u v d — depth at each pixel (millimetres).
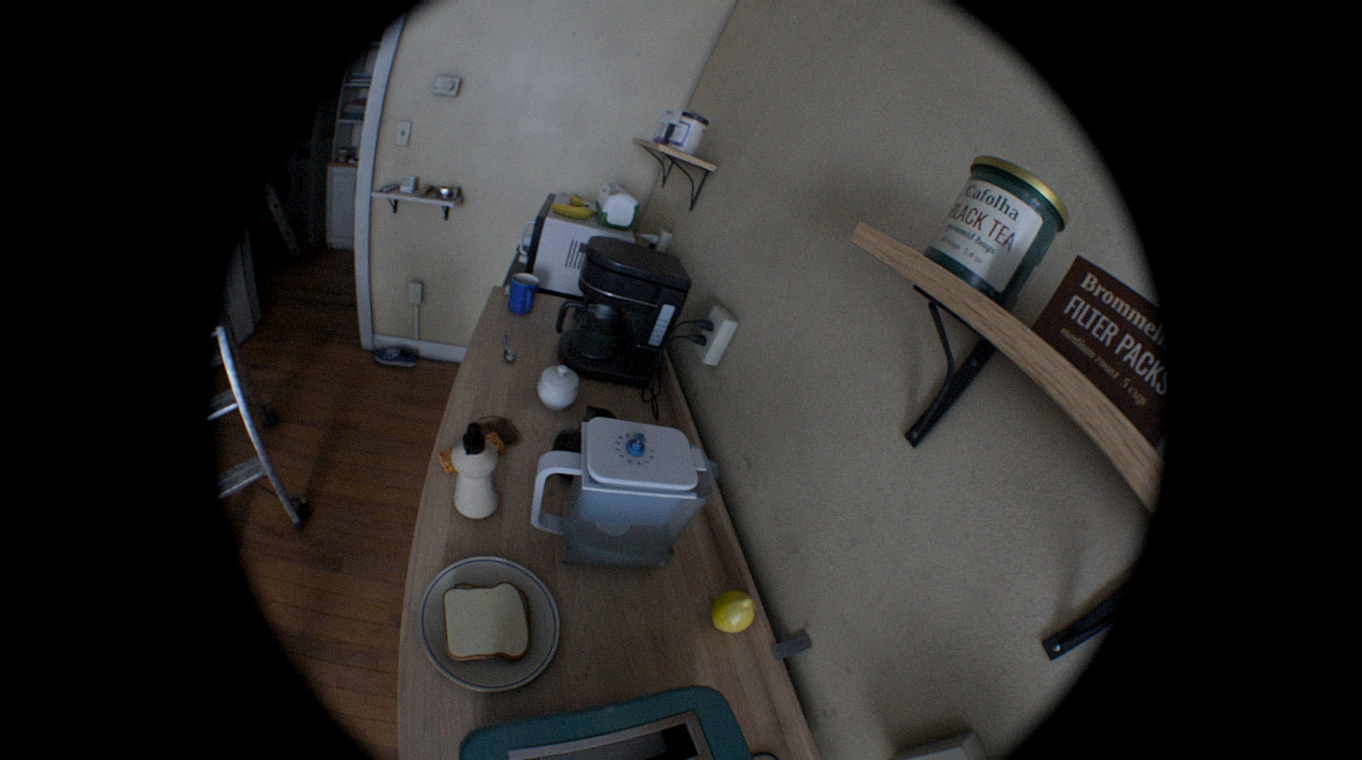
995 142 277
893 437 410
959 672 259
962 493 316
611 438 437
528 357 845
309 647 613
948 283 189
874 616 379
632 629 468
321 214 2044
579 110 1264
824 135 562
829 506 487
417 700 270
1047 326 148
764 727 401
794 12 655
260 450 686
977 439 311
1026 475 256
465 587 397
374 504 1111
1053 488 228
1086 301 125
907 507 376
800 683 451
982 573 275
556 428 713
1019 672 203
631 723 234
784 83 689
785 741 388
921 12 324
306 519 897
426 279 1554
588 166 1451
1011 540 256
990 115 275
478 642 343
